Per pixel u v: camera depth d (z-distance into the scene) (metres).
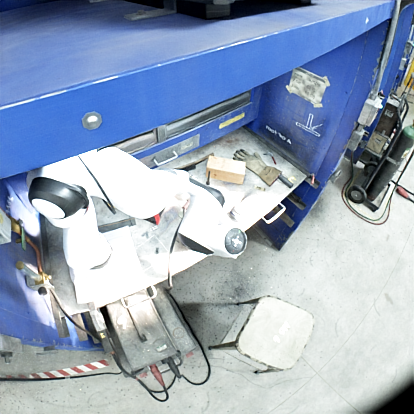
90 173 0.368
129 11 0.423
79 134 0.152
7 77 0.166
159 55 0.182
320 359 0.432
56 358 0.634
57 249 0.758
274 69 0.236
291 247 1.261
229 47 0.189
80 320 0.607
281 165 1.085
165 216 0.909
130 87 0.158
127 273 0.662
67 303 0.545
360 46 0.661
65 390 0.429
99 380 0.536
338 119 0.802
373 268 0.832
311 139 0.955
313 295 0.868
